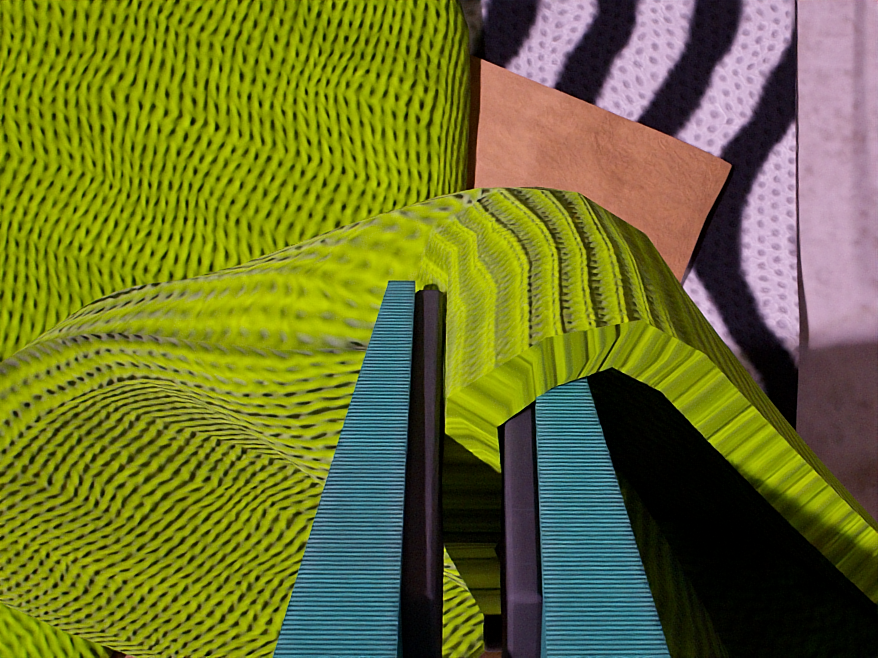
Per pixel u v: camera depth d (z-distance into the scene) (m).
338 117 0.266
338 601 0.105
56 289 0.246
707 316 0.280
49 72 0.249
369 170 0.267
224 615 0.224
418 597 0.108
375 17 0.271
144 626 0.225
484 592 0.143
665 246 0.281
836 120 0.293
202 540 0.212
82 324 0.169
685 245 0.282
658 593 0.152
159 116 0.255
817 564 0.188
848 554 0.141
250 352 0.150
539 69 0.286
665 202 0.282
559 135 0.283
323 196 0.263
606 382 0.174
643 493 0.209
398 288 0.132
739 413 0.131
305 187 0.262
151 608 0.222
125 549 0.211
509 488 0.116
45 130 0.248
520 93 0.283
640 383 0.170
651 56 0.289
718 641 0.159
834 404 0.285
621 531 0.112
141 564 0.214
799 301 0.287
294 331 0.146
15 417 0.186
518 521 0.114
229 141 0.259
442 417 0.134
